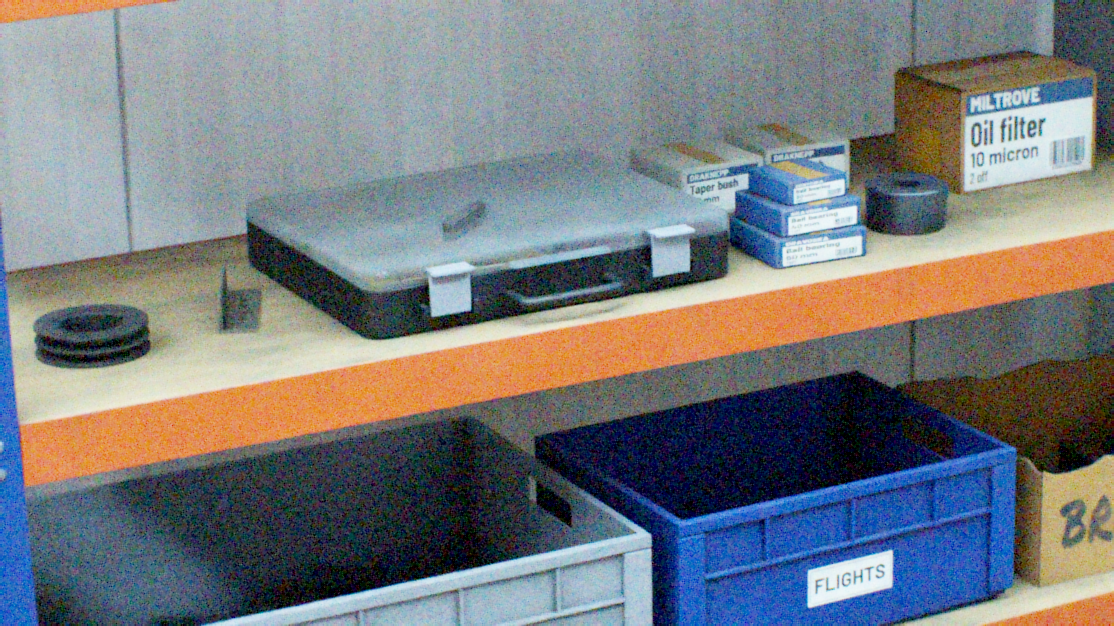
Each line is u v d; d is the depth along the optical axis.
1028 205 3.046
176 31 3.143
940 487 2.988
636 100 3.425
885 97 3.584
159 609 3.036
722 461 3.202
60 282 2.865
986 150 3.092
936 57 3.604
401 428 3.121
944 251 2.892
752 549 2.894
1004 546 3.041
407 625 2.726
